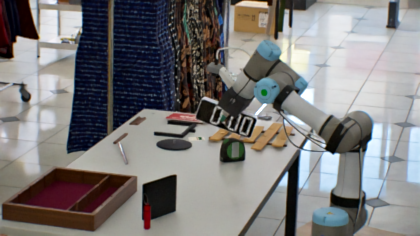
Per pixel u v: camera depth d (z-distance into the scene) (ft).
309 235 13.000
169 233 8.474
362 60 29.014
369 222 16.864
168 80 14.583
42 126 21.732
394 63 28.761
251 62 9.103
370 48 30.694
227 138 10.367
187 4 15.615
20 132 21.257
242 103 9.165
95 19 14.469
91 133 14.879
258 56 9.044
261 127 11.450
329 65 28.274
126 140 10.969
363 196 8.924
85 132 14.901
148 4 14.214
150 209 8.501
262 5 32.655
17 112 22.736
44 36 31.052
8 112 22.714
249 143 10.990
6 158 19.569
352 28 33.784
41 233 8.446
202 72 16.229
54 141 20.715
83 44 14.592
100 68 14.599
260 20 32.397
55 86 25.108
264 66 9.039
